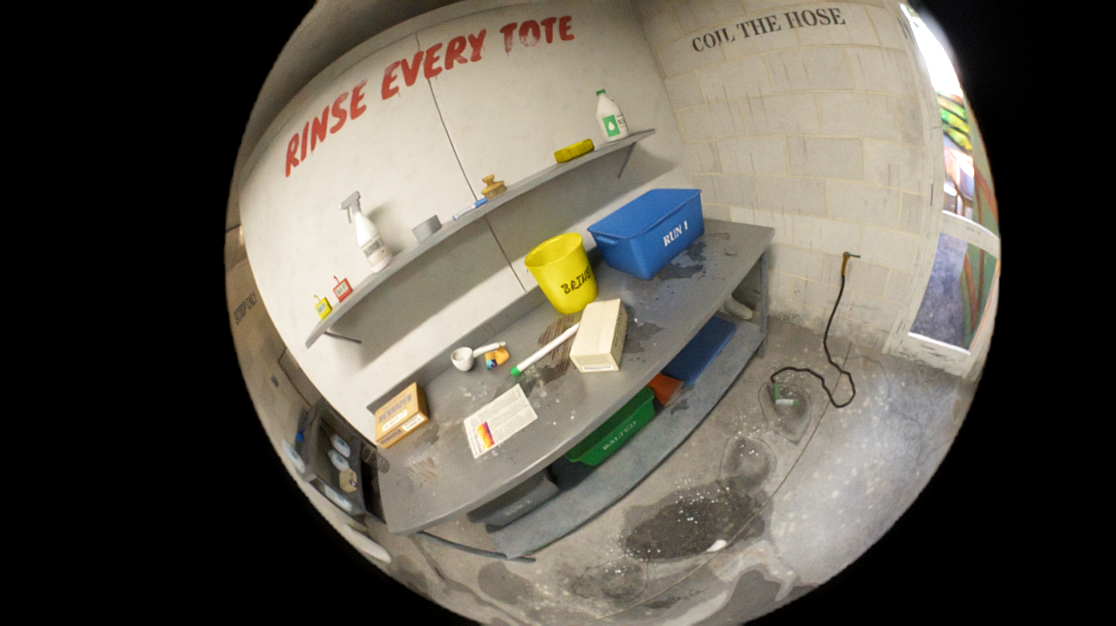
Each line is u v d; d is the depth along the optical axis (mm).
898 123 492
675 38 1098
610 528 820
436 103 745
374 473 1097
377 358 741
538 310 1110
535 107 978
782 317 1573
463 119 822
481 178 919
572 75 1034
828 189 954
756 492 757
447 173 836
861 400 827
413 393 735
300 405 789
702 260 1016
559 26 925
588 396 654
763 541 497
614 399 622
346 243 629
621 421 959
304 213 475
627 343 783
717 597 268
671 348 709
